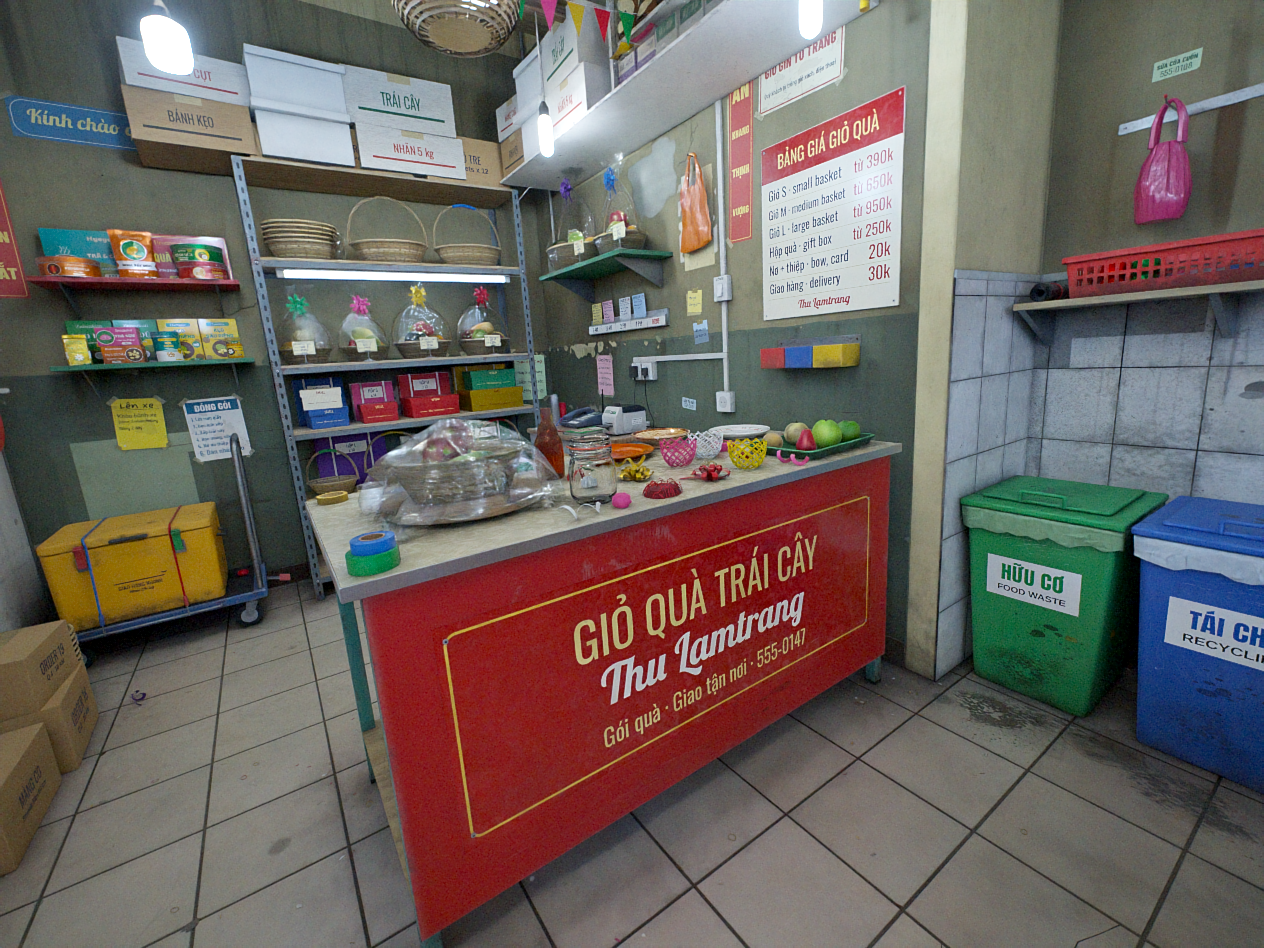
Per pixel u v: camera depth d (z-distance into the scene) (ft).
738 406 7.765
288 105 7.993
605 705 3.838
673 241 8.334
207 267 8.165
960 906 3.635
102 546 7.317
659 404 9.298
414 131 9.069
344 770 5.231
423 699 3.086
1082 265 5.200
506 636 3.330
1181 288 4.629
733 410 7.801
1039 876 3.801
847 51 5.647
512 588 3.314
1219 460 5.289
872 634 5.769
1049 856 3.940
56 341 7.972
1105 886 3.706
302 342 8.661
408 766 3.086
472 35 5.604
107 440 8.411
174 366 8.609
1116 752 4.856
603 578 3.688
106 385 8.326
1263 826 4.070
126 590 7.496
